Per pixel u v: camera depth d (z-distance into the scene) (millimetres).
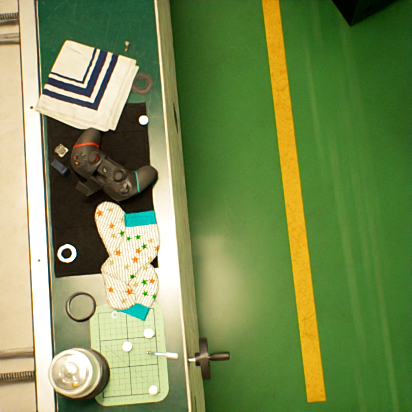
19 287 1655
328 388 2363
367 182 2485
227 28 2604
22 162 1709
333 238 2453
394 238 2447
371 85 2548
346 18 2559
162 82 1616
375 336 2389
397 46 2572
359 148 2508
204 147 2525
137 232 1542
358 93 2544
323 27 2594
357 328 2395
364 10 2505
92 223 1556
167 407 1484
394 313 2401
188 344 1625
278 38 2590
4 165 1709
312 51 2578
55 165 1549
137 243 1537
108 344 1509
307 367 2377
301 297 2419
